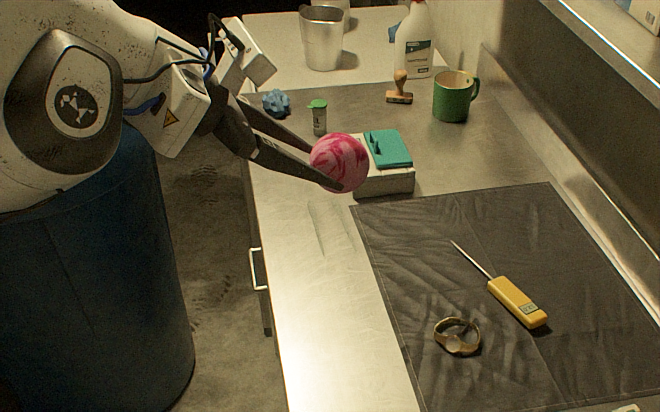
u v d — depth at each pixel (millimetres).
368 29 1919
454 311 1012
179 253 2440
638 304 1035
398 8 2045
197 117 553
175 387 1906
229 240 2504
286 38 1855
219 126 625
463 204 1216
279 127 732
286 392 891
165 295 1727
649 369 938
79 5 516
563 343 970
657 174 993
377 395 891
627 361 948
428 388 901
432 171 1295
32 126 474
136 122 577
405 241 1132
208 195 2712
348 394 891
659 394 907
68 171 501
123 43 544
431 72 1698
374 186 1208
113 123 515
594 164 1164
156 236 1627
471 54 1666
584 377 924
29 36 491
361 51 1807
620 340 978
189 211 2629
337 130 1399
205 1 4263
